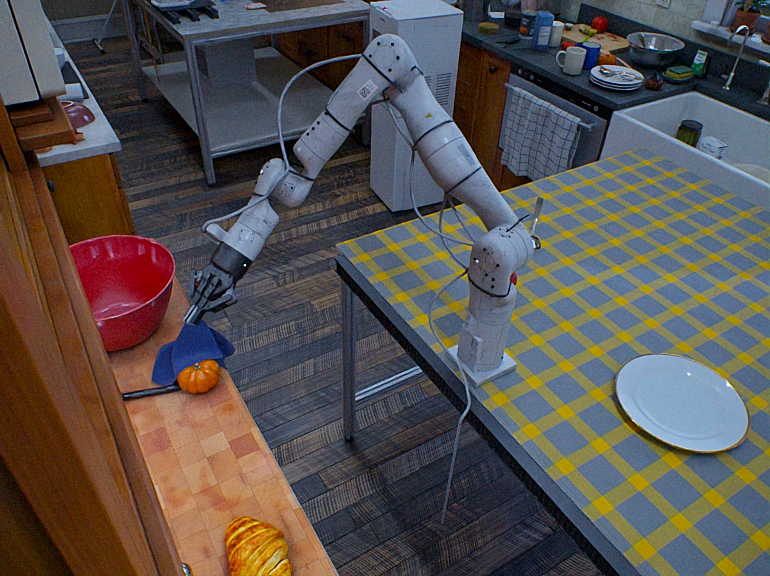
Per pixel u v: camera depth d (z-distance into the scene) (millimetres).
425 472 2135
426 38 2859
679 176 2058
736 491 1126
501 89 2982
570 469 1154
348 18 3457
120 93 4610
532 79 2773
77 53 5252
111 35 5592
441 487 2091
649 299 1550
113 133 2064
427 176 3357
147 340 1311
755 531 1065
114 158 2059
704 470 1160
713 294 1573
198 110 3284
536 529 1981
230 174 3707
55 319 576
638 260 1678
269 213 1209
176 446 1105
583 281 1599
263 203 1202
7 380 164
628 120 2358
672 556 1026
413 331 1438
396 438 2243
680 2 2698
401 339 1448
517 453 1182
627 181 2020
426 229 1766
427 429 2278
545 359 1376
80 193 2053
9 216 668
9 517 217
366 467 2144
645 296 1559
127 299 1391
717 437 1200
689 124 2513
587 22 3141
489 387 1306
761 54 2469
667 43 2756
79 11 5375
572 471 1150
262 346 2588
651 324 1477
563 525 1102
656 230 1797
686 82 2592
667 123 2613
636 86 2488
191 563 941
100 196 2095
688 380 1327
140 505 466
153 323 1249
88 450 227
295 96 4067
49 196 806
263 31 3241
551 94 2702
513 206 1877
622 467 1160
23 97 817
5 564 228
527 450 1184
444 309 1497
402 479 2111
